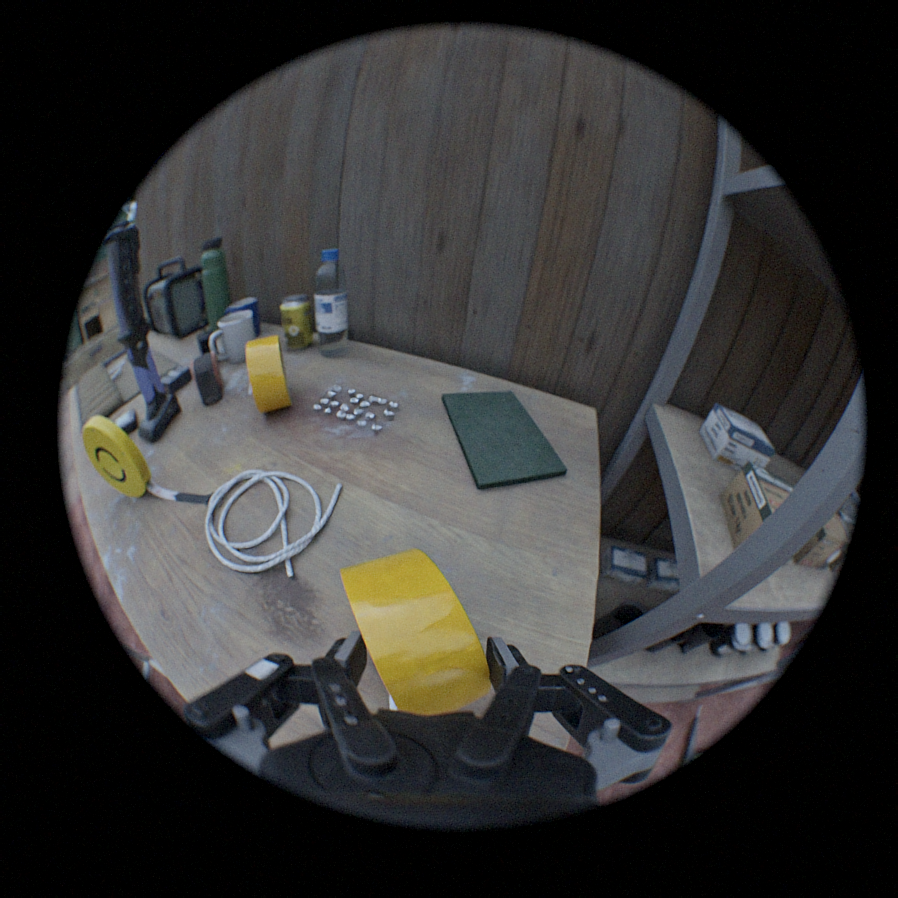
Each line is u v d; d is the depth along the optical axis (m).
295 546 0.231
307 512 0.276
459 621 0.118
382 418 0.417
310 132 0.362
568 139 0.289
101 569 0.509
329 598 0.210
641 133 0.234
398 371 0.531
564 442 0.428
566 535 0.297
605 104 0.222
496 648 0.112
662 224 0.322
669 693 0.571
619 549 0.612
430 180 0.399
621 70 0.157
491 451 0.373
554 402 0.517
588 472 0.382
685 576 0.211
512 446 0.386
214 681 0.112
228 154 0.403
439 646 0.108
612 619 0.432
